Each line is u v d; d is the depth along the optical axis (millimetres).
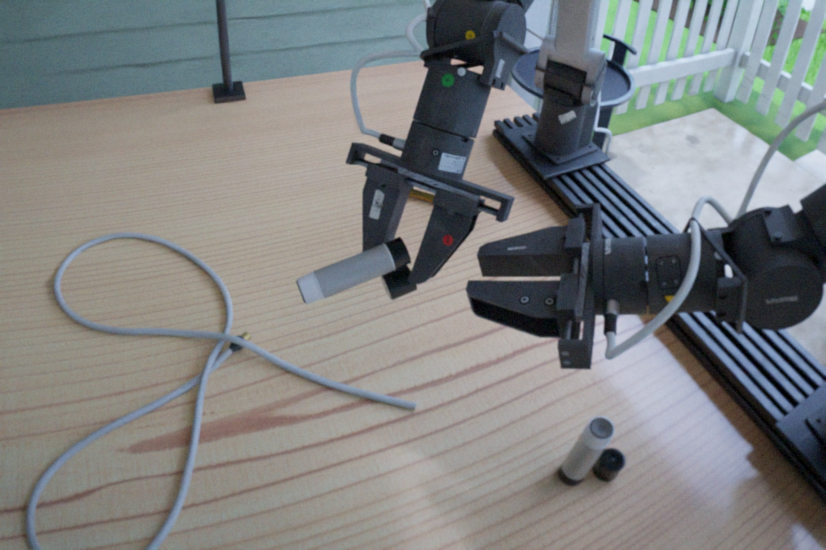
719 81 2656
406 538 351
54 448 393
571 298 333
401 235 706
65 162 807
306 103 1015
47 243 643
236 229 704
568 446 425
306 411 467
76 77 1524
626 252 344
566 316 329
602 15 2160
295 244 684
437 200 438
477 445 433
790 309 275
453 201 432
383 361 525
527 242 411
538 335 344
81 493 358
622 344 294
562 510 366
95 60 1518
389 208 460
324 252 673
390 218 458
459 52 462
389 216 459
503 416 461
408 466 415
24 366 470
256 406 468
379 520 367
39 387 451
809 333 1291
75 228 675
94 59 1516
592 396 474
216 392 478
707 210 1877
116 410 444
